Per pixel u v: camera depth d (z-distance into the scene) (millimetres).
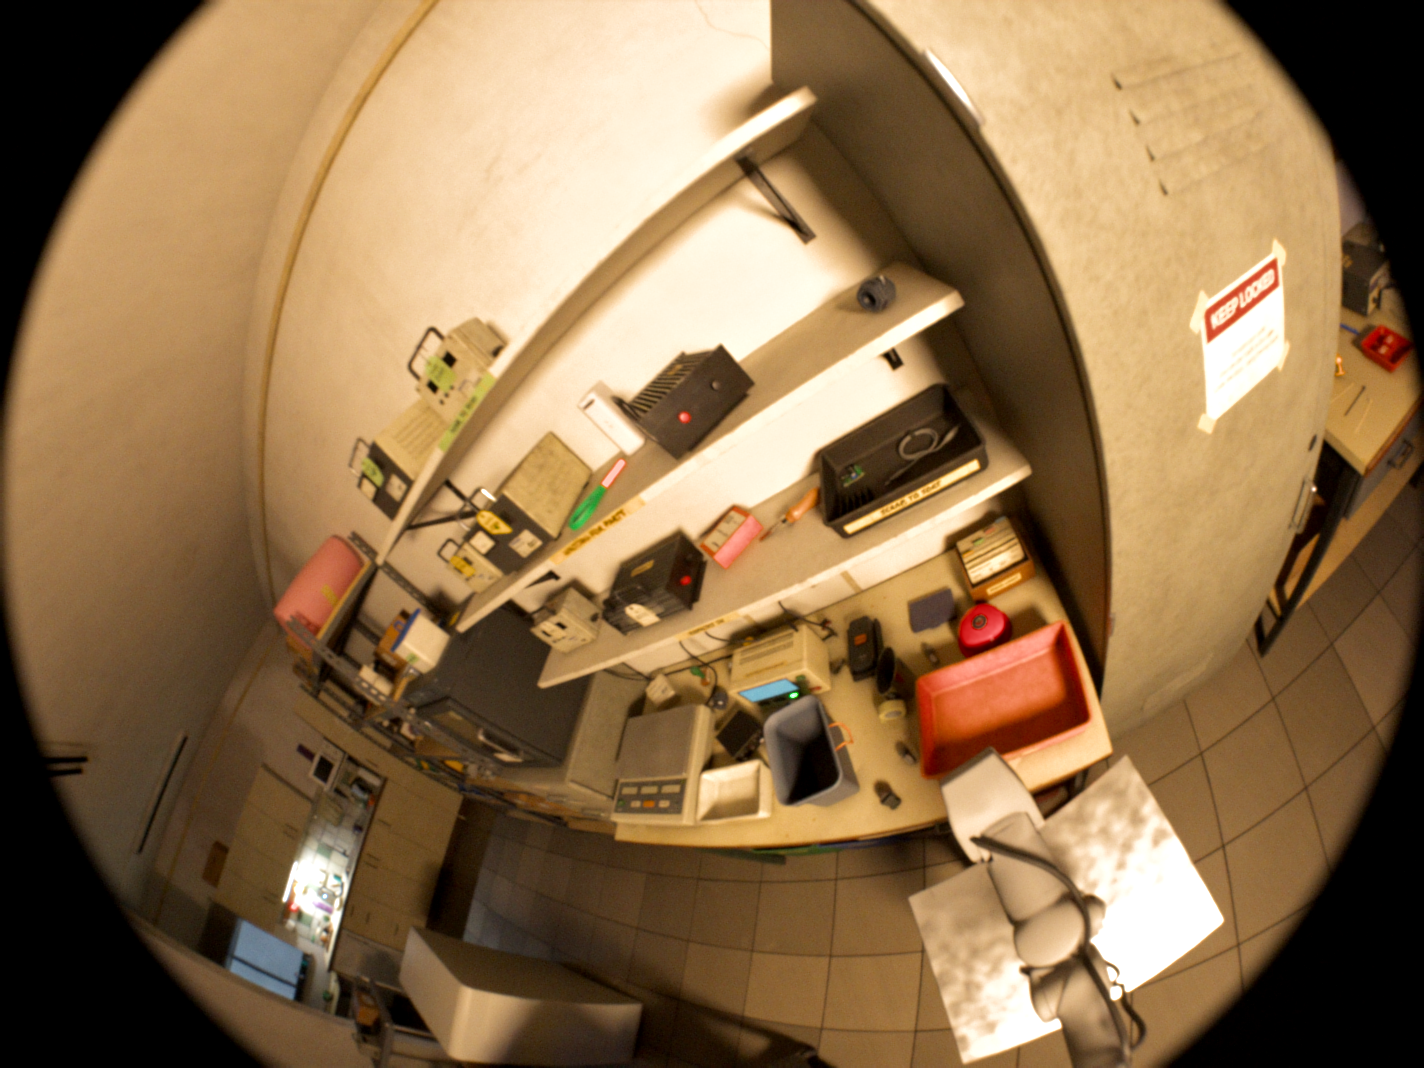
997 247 264
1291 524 223
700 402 570
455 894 2134
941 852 965
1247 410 186
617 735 1218
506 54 373
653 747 1021
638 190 568
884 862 1068
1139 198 135
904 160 302
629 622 888
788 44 249
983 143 163
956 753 609
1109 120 106
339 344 765
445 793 2907
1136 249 162
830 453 796
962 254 360
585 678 1270
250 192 348
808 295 657
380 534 1204
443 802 2833
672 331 725
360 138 431
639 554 1077
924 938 367
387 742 2733
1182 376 205
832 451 793
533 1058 441
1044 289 231
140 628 491
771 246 613
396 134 448
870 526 645
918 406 704
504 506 703
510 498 694
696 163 338
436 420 784
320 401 880
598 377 794
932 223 378
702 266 647
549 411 851
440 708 926
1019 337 353
